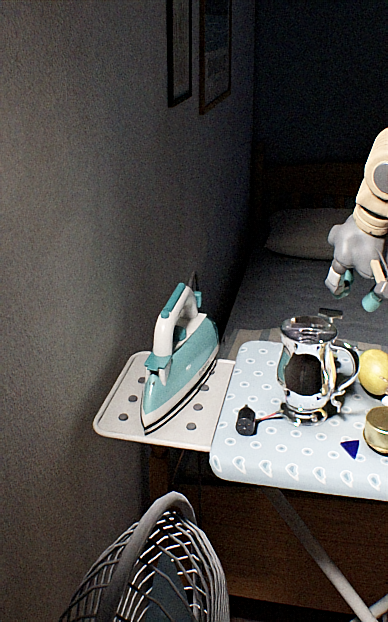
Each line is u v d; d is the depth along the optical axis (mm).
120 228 1219
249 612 1781
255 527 1487
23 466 865
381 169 838
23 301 834
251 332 2067
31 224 841
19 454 851
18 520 858
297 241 2851
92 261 1081
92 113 1029
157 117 1423
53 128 886
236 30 2479
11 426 822
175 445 993
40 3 810
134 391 1130
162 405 1030
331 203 3265
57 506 996
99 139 1070
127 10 1159
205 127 1986
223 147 2356
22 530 872
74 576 1090
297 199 3251
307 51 3034
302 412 997
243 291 2634
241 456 929
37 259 868
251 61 3004
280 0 2980
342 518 1423
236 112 2625
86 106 1001
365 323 2369
